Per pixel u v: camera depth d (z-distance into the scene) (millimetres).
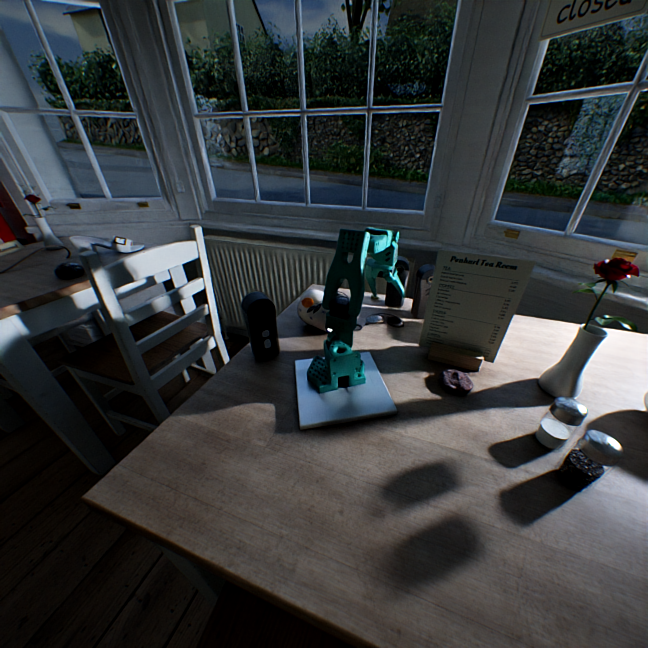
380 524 302
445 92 971
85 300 911
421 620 240
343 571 267
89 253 647
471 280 465
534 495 331
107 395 1143
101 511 315
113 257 1079
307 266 1347
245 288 1563
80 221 1427
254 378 499
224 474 348
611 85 706
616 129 719
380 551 281
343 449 380
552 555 280
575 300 888
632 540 292
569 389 450
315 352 568
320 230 1351
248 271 1484
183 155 1370
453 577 265
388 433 403
